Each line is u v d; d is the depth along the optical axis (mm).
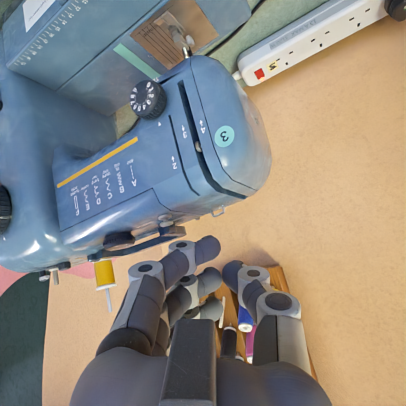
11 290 1052
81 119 362
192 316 227
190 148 212
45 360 915
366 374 439
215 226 594
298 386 103
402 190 438
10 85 300
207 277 231
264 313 177
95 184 262
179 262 199
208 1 277
